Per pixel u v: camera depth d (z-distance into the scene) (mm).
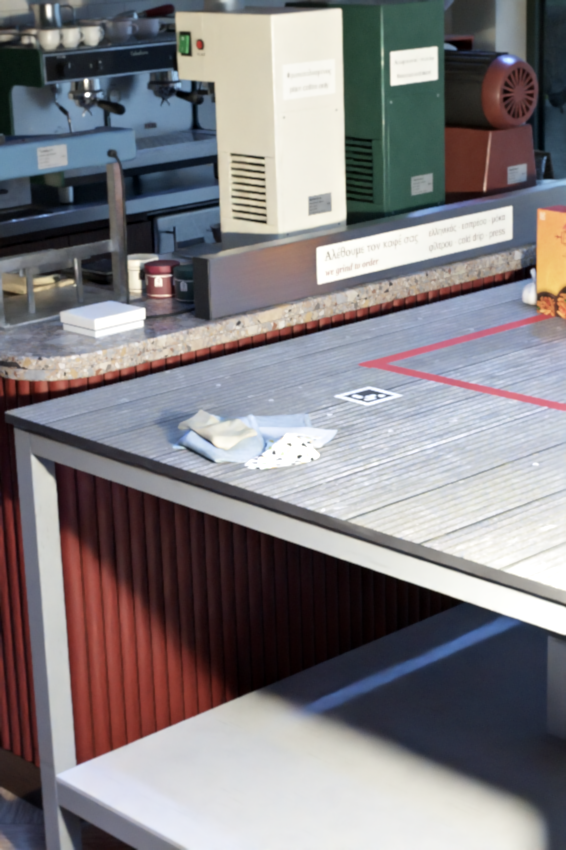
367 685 3494
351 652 3650
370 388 3090
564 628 2198
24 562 3376
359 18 3798
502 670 3542
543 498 2501
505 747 3222
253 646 3692
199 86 5466
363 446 2765
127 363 3269
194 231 5373
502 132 4102
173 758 3222
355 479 2609
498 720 3328
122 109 5088
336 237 3620
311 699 3441
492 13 6711
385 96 3803
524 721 3321
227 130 3703
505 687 3466
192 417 2841
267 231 3682
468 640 3690
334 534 2477
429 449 2739
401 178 3884
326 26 3643
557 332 3440
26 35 5020
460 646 3661
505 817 2978
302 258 3564
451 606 4135
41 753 3195
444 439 2787
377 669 3565
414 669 3560
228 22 3629
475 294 3790
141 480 2787
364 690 3473
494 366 3208
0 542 3422
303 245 3559
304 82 3629
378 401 3009
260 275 3492
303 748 3244
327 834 2943
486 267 3936
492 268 3952
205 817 3010
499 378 3127
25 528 3069
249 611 3668
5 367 3220
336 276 3641
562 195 4114
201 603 3558
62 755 3179
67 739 3180
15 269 3448
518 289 3824
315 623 3816
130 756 3235
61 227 5047
